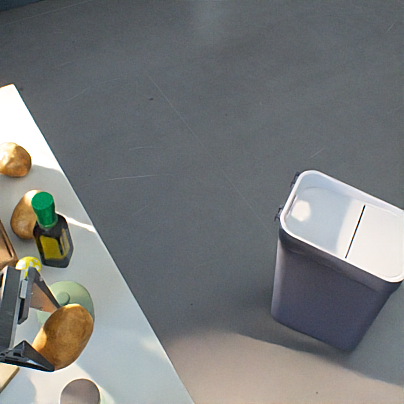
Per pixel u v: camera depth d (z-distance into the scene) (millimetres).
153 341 1057
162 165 2292
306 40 2793
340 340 1793
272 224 2138
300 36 2810
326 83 2612
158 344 1054
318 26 2862
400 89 2604
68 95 2513
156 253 2048
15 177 1276
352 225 1557
